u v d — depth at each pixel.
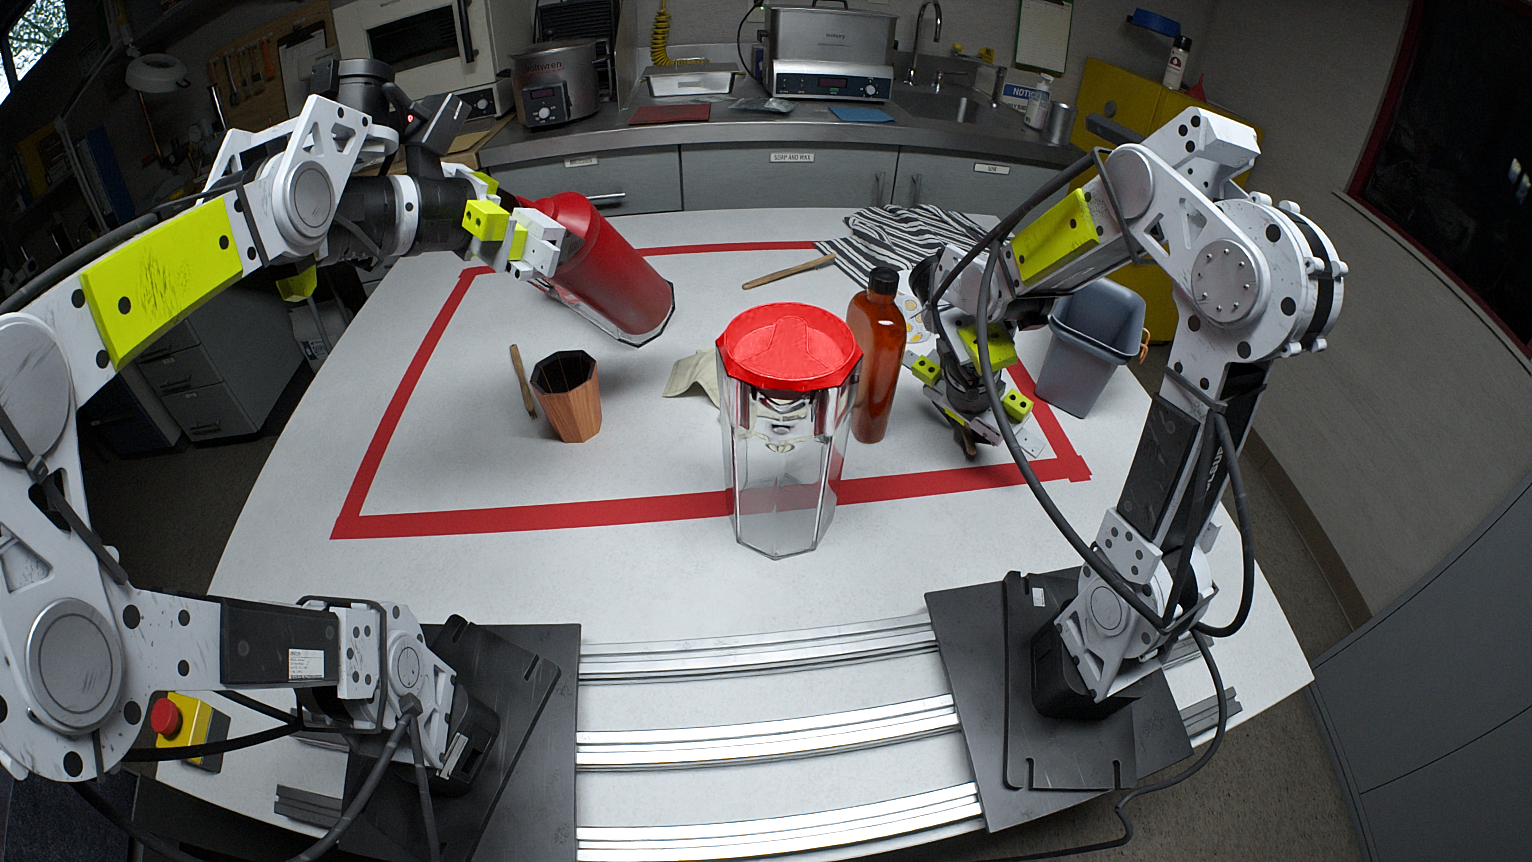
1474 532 0.579
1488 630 0.504
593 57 1.038
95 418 1.118
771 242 1.029
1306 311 0.178
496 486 0.602
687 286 0.907
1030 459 0.671
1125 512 0.311
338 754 0.365
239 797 0.301
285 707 0.381
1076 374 0.686
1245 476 1.660
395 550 0.529
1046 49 1.546
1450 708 0.565
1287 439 1.531
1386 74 0.773
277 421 1.570
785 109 1.126
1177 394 0.262
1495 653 0.471
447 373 0.738
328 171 0.207
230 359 1.291
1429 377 0.905
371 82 0.240
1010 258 0.389
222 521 1.286
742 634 0.502
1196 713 0.408
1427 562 0.914
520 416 0.683
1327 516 1.346
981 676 0.442
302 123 0.178
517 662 0.419
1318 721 0.993
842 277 0.948
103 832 0.188
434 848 0.240
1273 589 1.323
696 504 0.603
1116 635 0.325
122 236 0.117
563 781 0.364
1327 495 1.347
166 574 1.099
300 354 1.714
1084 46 1.566
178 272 0.120
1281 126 1.282
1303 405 1.444
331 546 0.521
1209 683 0.457
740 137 1.097
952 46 1.525
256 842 0.451
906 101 1.507
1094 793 0.363
